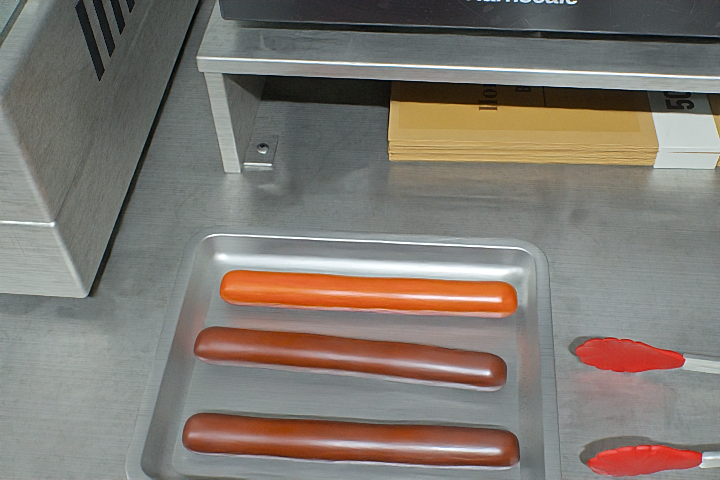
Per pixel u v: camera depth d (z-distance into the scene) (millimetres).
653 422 475
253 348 485
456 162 606
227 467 461
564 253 552
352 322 518
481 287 505
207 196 592
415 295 505
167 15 631
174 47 651
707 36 501
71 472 466
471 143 592
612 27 502
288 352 483
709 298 526
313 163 609
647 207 574
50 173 460
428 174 599
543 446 445
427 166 604
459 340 508
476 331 511
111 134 539
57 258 490
